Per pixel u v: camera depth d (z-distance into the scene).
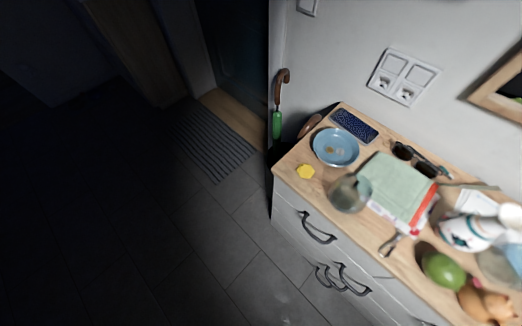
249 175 1.499
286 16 0.651
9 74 1.582
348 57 0.593
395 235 0.465
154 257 1.226
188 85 1.803
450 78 0.454
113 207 1.393
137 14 1.289
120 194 1.441
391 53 0.496
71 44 1.734
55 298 1.129
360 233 0.469
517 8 0.333
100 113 1.855
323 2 0.546
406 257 0.441
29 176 1.532
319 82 0.731
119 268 1.199
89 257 1.233
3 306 1.115
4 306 1.115
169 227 1.315
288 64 0.784
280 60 0.782
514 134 0.437
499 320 0.342
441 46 0.431
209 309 1.089
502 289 0.408
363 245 0.456
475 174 0.547
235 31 1.265
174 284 1.152
